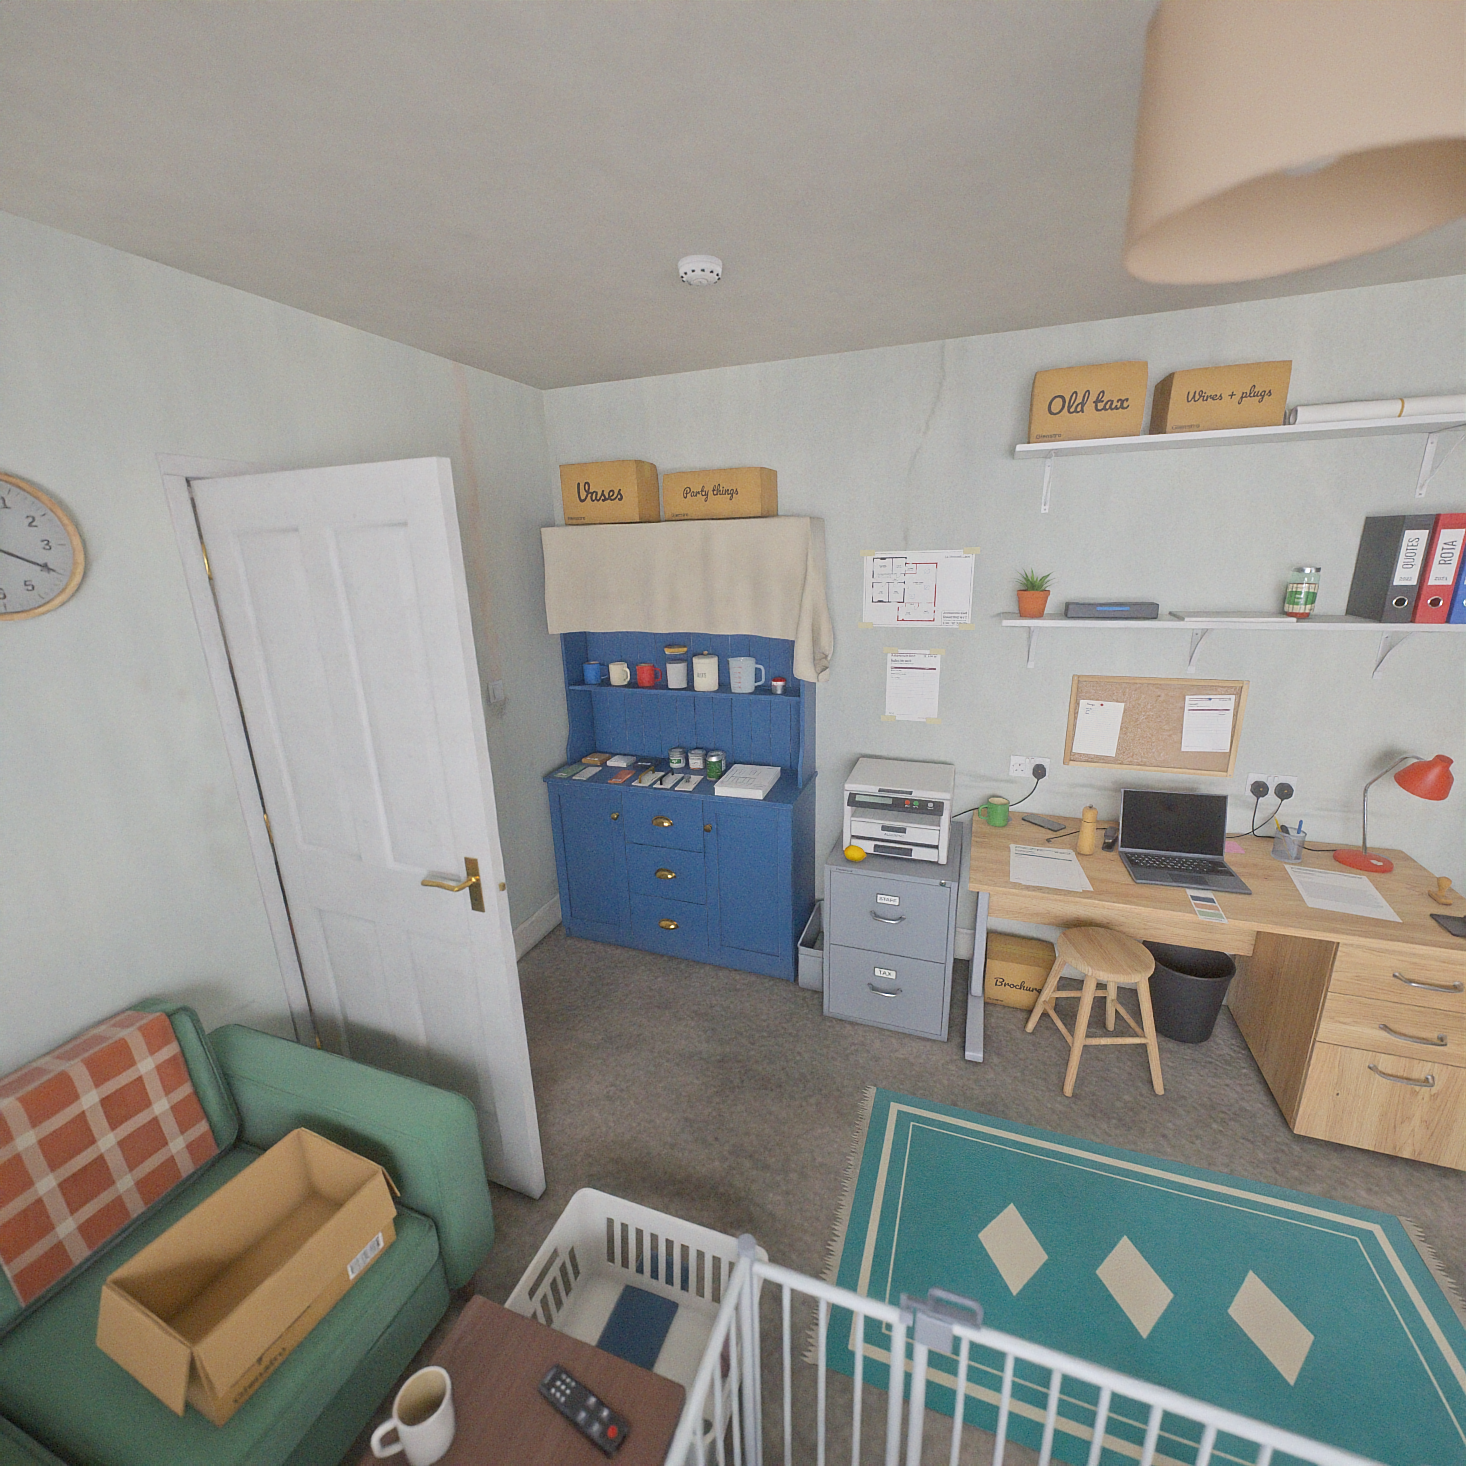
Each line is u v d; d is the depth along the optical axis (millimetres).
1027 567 2497
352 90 1028
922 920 2396
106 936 1594
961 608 2611
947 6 899
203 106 1054
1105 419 2099
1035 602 2364
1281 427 1940
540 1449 1062
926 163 1272
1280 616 2127
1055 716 2598
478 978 1766
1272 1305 1609
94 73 977
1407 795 2278
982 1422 1413
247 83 1006
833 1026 2587
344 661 1649
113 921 1605
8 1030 1440
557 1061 2450
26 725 1434
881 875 2405
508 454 2799
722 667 2987
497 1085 1854
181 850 1734
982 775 2754
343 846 1852
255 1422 1109
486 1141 1942
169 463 1638
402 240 1523
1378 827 2330
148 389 1600
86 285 1479
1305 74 529
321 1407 1190
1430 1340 1531
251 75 990
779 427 2672
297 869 1946
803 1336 1579
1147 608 2253
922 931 2407
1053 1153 2022
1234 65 560
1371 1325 1563
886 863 2466
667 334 2250
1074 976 2824
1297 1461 1339
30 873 1457
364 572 1552
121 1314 1118
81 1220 1313
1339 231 736
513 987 1749
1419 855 2311
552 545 2838
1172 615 2312
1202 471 2240
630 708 3208
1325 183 736
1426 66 500
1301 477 2156
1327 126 528
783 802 2620
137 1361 1093
